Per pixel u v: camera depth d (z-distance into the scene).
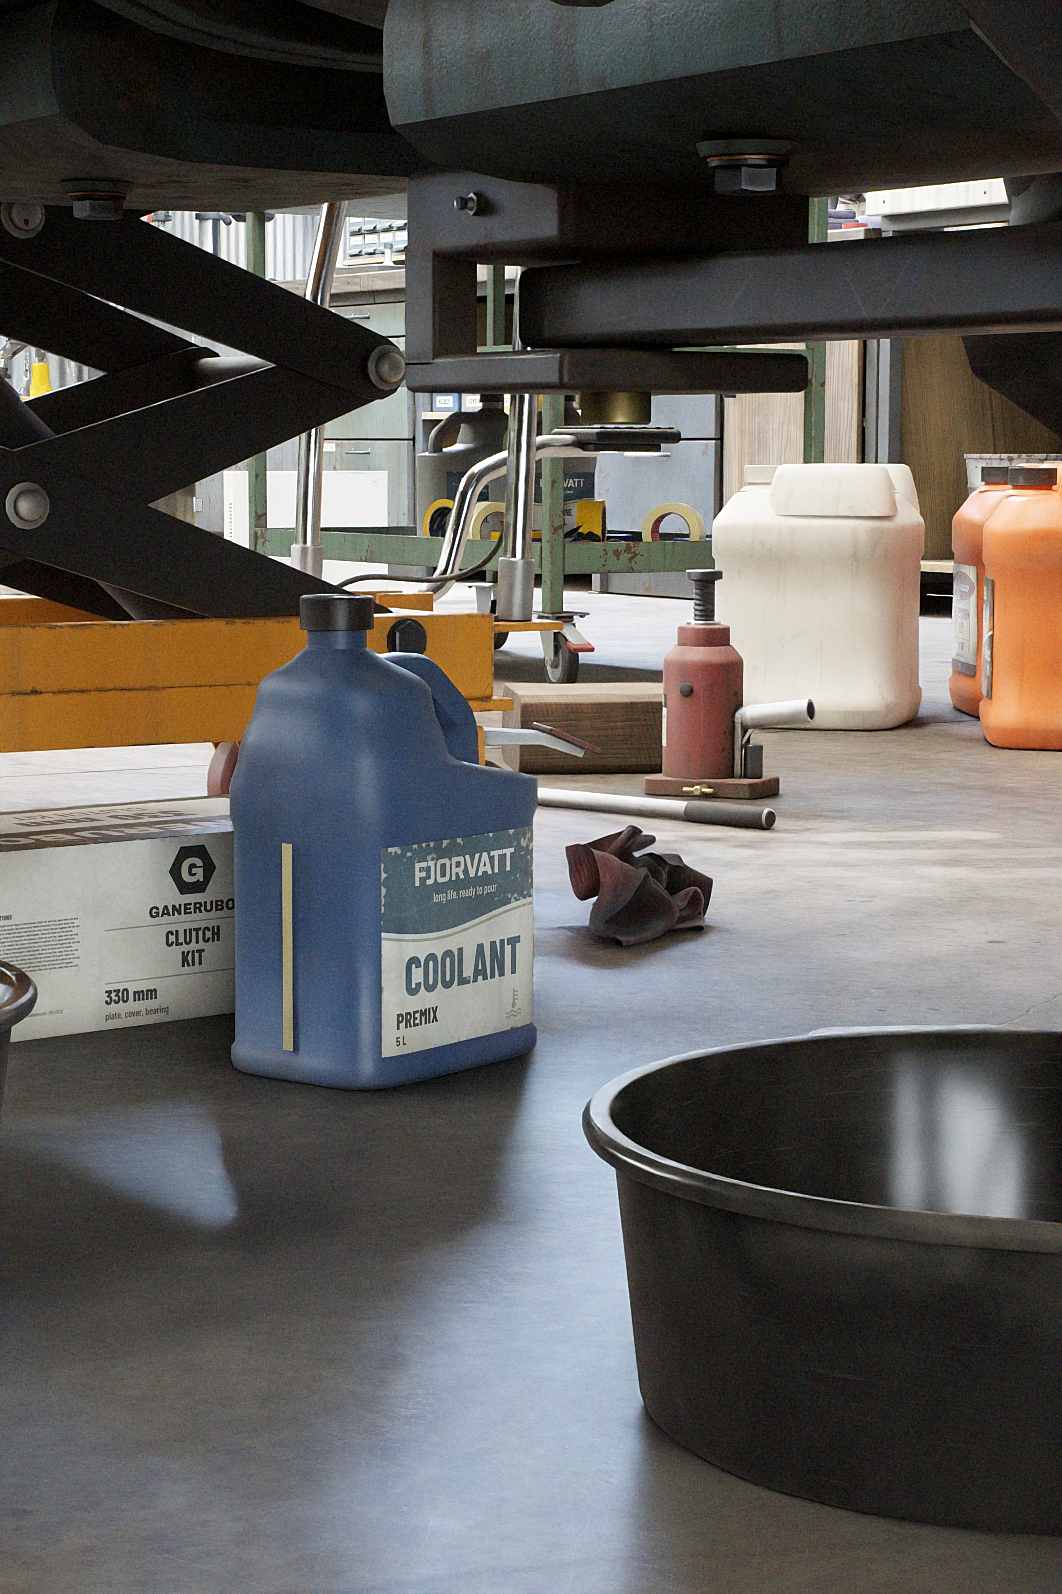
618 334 1.412
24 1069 2.003
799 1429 1.179
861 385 7.491
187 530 2.638
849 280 1.270
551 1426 1.277
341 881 1.924
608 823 3.322
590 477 5.818
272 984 1.965
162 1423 1.280
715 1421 1.215
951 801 3.540
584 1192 1.677
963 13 1.031
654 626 6.982
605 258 1.449
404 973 1.942
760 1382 1.189
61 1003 2.115
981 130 1.151
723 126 1.195
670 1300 1.230
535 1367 1.358
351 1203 1.651
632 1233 1.263
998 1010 2.225
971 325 1.215
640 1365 1.284
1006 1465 1.143
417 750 1.942
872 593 4.386
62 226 2.554
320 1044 1.944
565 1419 1.286
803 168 1.301
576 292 1.438
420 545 5.374
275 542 5.818
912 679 4.530
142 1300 1.463
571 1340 1.400
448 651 2.723
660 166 1.304
